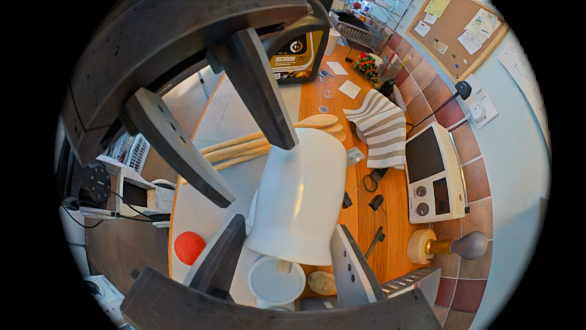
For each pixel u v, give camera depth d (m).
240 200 0.238
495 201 0.119
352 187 0.290
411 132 0.409
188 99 1.319
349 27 0.485
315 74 0.348
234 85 0.063
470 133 0.201
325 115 0.327
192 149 0.050
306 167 0.082
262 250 0.061
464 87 0.184
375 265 0.235
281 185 0.079
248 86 0.054
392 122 0.261
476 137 0.186
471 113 0.179
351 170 0.304
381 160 0.296
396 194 0.306
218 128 0.278
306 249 0.064
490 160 0.145
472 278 0.102
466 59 0.155
